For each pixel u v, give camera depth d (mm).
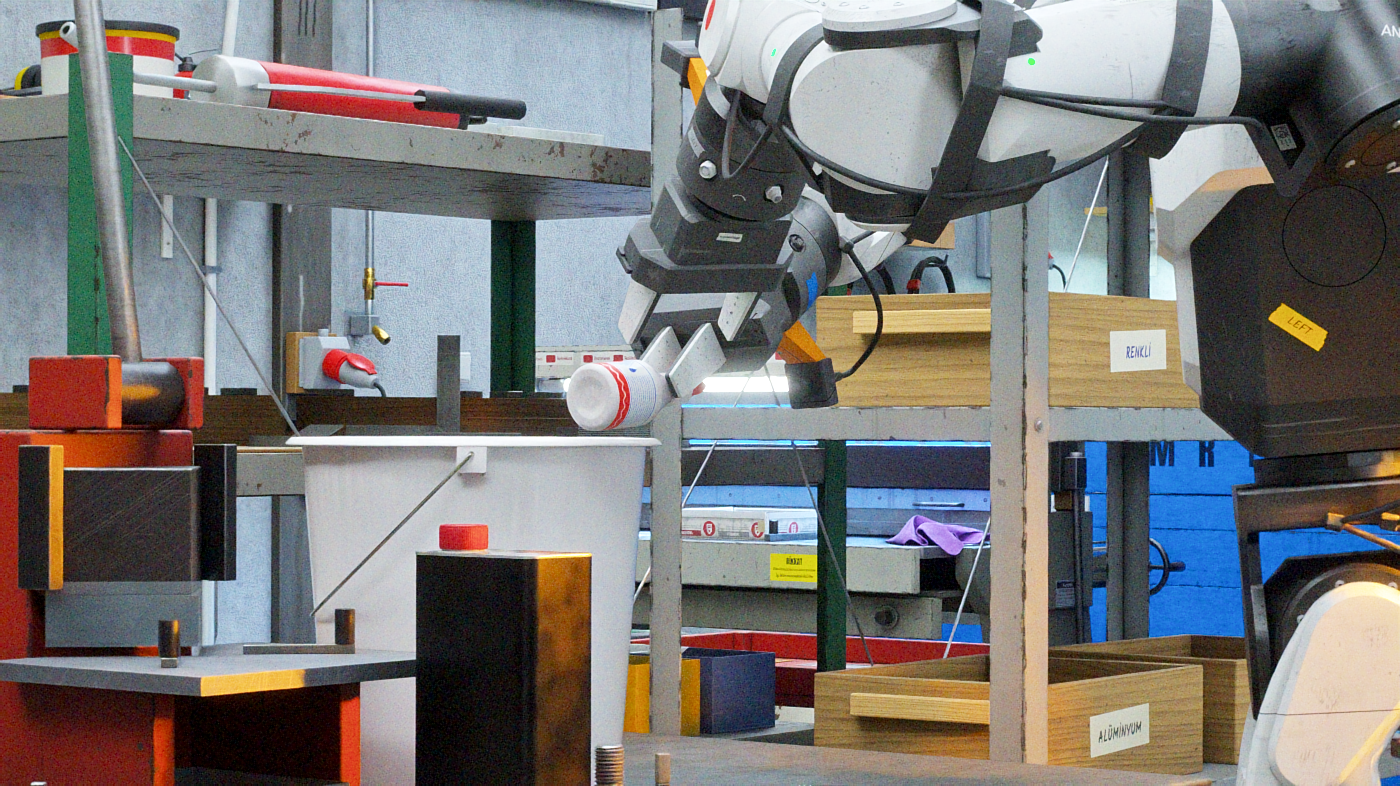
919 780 2462
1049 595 6039
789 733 3153
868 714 2827
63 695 2062
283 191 3041
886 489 6188
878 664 3766
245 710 2200
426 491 2250
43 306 6530
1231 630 7397
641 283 2175
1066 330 2765
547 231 7797
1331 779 2046
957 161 1801
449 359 2989
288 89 2695
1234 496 2143
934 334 2807
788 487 6331
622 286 8027
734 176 1947
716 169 2118
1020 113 1798
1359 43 1864
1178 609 7483
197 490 2180
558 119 7831
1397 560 2094
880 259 2471
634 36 8068
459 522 2249
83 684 2013
